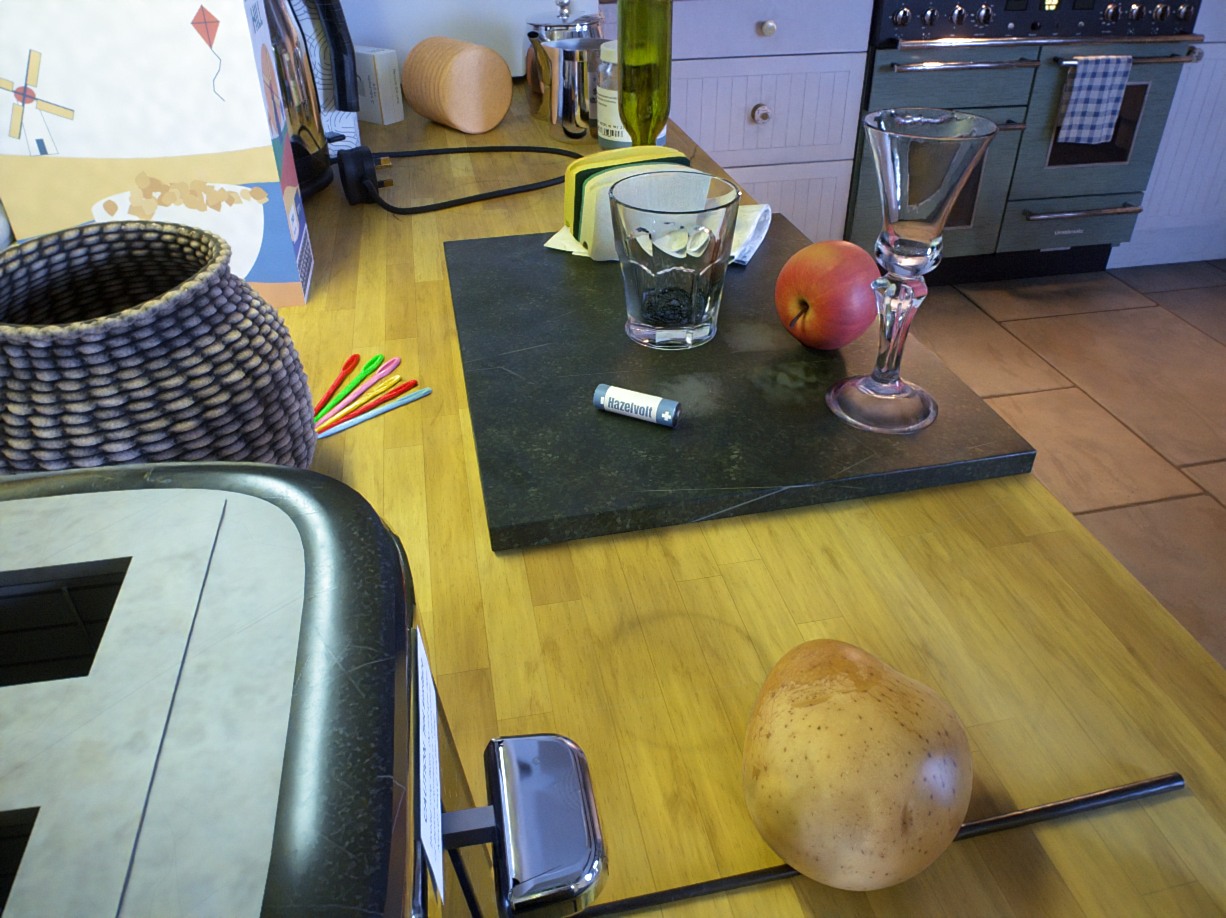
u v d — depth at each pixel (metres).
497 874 0.157
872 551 0.441
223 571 0.168
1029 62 2.404
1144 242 2.987
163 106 0.588
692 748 0.346
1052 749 0.342
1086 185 2.722
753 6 2.277
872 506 0.470
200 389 0.389
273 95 0.644
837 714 0.284
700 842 0.313
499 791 0.169
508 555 0.441
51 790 0.128
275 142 0.631
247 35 0.575
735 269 0.687
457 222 0.829
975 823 0.311
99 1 0.547
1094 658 0.381
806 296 0.546
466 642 0.394
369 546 0.173
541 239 0.743
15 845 0.130
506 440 0.494
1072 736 0.347
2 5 0.537
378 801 0.127
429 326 0.651
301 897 0.115
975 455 0.477
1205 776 0.330
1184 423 2.213
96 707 0.141
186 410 0.384
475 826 0.164
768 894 0.297
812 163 2.545
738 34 2.308
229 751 0.135
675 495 0.451
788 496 0.460
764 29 2.284
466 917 0.168
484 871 0.208
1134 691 0.365
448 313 0.668
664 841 0.314
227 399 0.395
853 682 0.294
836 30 2.351
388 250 0.774
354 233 0.809
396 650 0.152
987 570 0.428
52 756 0.133
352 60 0.926
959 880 0.299
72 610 0.173
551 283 0.668
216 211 0.632
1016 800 0.324
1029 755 0.340
